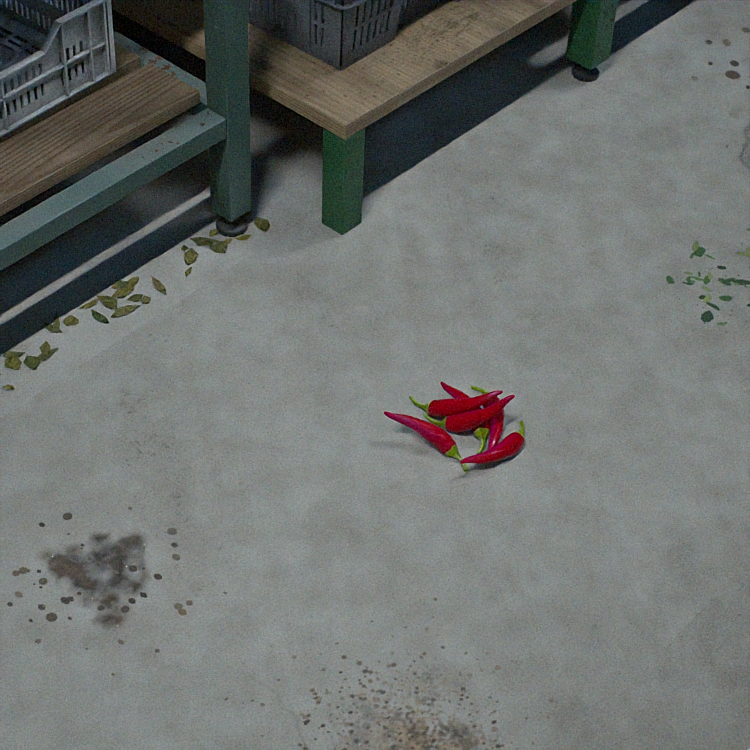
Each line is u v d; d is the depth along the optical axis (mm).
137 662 1681
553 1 2302
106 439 1907
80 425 1922
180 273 2125
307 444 1914
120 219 2201
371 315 2079
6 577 1754
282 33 2188
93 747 1603
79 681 1660
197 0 2268
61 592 1742
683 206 2267
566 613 1748
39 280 2106
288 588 1760
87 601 1735
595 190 2285
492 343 2050
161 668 1677
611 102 2444
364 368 2009
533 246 2190
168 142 1998
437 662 1696
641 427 1953
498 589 1769
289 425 1935
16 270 2118
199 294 2097
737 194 2293
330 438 1922
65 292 2091
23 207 2213
